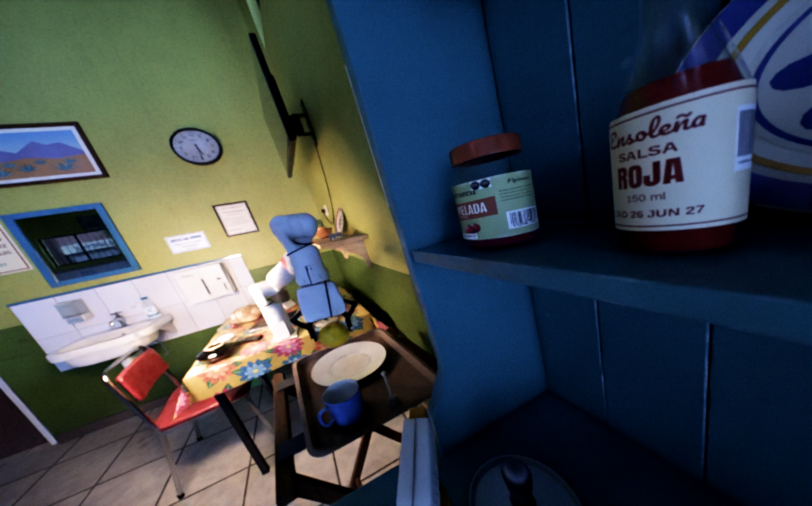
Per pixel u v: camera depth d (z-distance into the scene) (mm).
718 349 234
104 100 1649
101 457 1572
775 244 118
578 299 338
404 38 273
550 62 264
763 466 237
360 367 765
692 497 278
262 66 927
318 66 905
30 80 1516
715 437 262
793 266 95
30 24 1488
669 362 272
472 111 319
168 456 1164
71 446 1733
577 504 283
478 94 320
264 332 1337
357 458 993
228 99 1905
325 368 786
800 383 199
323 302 612
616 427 362
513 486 263
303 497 497
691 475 297
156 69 1727
